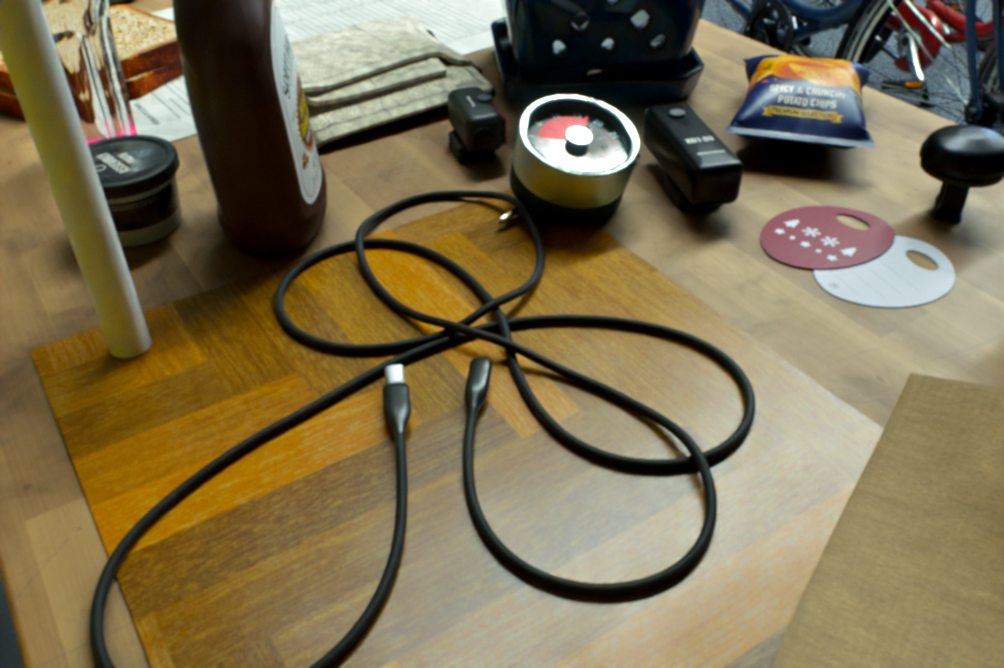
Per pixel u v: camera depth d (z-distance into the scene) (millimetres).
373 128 717
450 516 407
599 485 419
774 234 583
